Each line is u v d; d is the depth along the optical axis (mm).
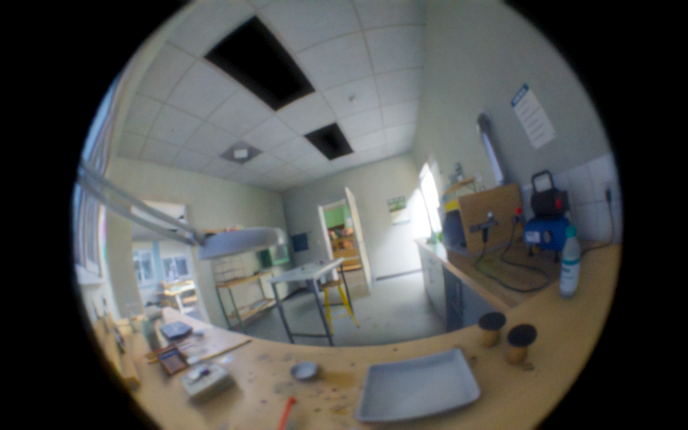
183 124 1046
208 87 830
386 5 441
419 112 2049
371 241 3935
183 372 171
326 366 286
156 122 723
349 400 180
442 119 1455
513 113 476
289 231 4501
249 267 2946
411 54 1015
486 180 1067
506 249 588
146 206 117
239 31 441
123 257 671
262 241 253
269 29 547
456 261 794
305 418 140
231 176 2703
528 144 470
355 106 1851
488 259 628
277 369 278
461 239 1217
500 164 728
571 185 236
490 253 693
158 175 1314
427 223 3602
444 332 1322
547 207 299
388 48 956
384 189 3852
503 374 108
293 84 1271
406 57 1064
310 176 3919
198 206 2073
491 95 574
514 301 264
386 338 1564
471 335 247
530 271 333
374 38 834
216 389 158
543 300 186
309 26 629
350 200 3361
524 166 570
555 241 261
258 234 251
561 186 309
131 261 788
